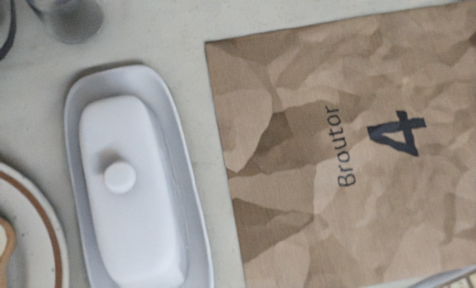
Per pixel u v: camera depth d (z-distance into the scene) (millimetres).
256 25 434
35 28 431
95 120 348
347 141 403
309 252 378
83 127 348
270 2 440
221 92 414
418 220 386
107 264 323
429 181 395
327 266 375
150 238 325
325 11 438
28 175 395
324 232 383
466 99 414
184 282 366
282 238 381
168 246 326
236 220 385
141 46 427
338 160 399
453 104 413
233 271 375
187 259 363
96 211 331
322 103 412
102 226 327
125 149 342
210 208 388
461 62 422
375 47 427
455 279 1261
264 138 403
